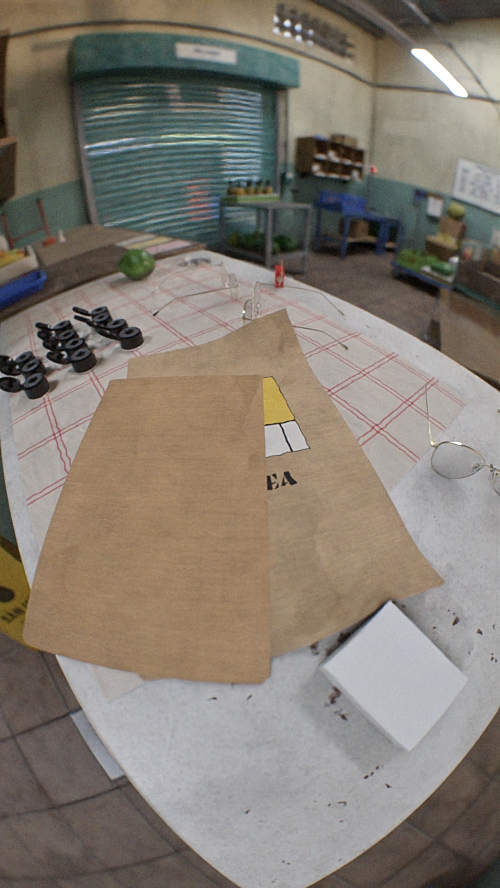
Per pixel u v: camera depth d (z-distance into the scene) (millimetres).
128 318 443
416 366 351
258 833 76
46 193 1688
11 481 241
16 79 688
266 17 992
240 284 522
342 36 1383
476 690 123
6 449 268
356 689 121
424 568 177
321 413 290
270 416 288
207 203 2643
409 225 3553
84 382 335
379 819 74
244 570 193
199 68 1251
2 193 896
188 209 2580
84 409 303
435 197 2895
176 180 2273
